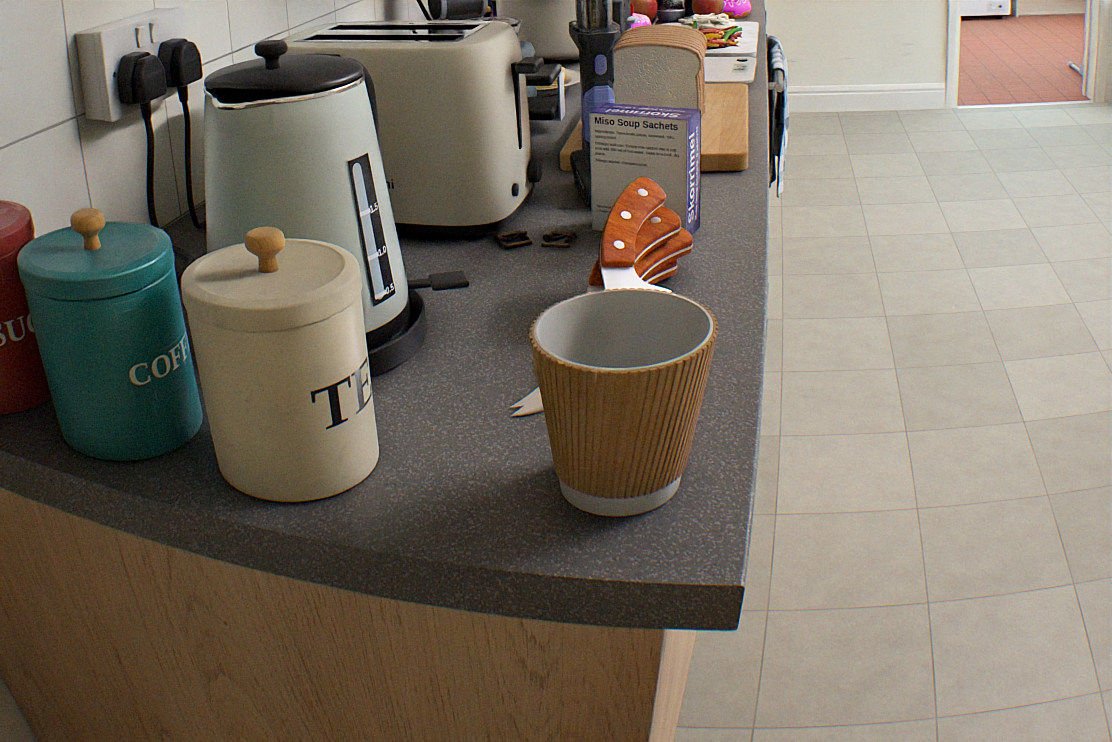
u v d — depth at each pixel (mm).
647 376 461
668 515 485
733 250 857
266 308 504
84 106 891
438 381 672
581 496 498
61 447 575
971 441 1723
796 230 3096
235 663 534
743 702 1142
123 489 531
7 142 784
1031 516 1406
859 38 4376
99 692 600
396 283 720
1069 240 2602
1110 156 3250
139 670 572
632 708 445
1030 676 994
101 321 549
